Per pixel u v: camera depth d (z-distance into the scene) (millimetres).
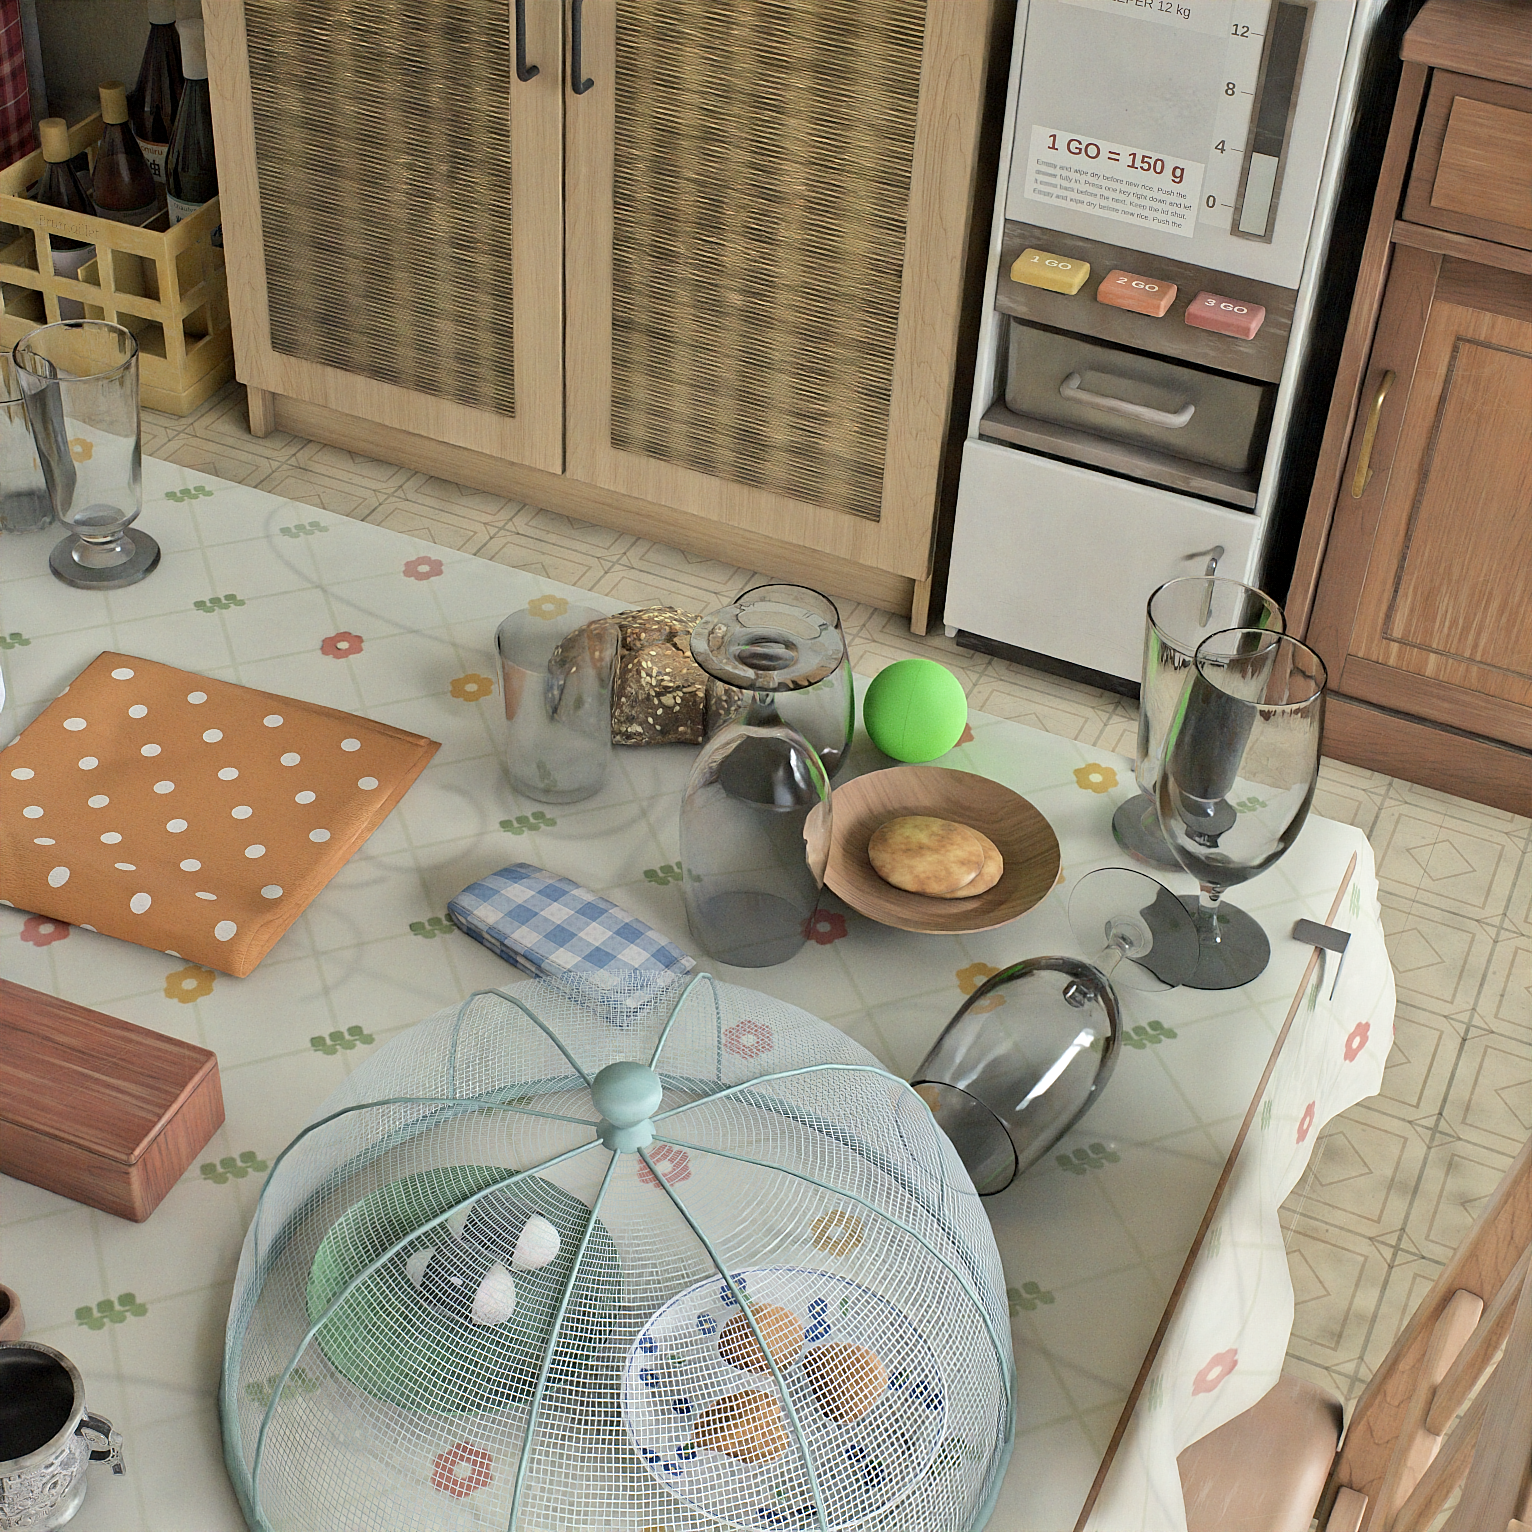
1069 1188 1146
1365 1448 1368
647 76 2426
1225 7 2130
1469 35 2077
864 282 2455
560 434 2739
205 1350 1046
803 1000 1238
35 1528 966
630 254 2556
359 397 2835
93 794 1328
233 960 1220
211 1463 1001
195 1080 1110
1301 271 2243
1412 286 2244
